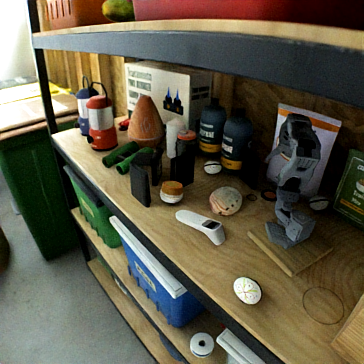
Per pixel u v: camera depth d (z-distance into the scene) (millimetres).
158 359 1146
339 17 339
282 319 434
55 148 1201
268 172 823
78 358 1203
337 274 516
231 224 660
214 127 903
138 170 692
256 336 415
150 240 627
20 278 1609
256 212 702
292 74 220
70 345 1260
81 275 1677
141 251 757
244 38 244
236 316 444
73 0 601
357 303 440
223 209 690
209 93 993
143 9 407
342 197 654
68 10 613
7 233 1971
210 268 539
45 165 1419
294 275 519
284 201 593
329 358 365
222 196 716
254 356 497
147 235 630
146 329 1282
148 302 946
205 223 604
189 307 787
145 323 1312
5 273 1630
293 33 207
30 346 1225
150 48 365
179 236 621
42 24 2657
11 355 1164
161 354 1169
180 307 743
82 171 902
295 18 265
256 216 687
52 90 1907
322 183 917
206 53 289
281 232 587
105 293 1512
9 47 2553
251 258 563
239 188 801
